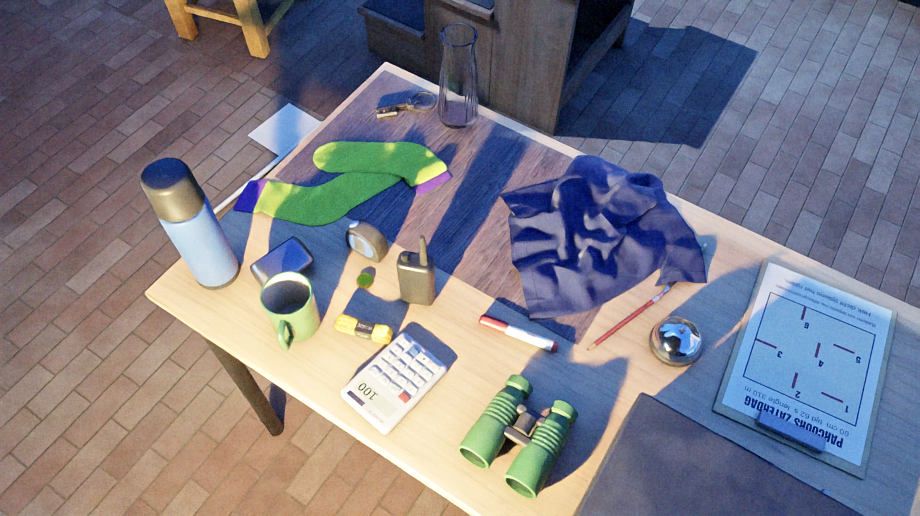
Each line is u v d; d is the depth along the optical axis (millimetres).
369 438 1025
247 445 1765
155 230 2131
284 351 1102
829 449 1019
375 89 1430
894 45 2642
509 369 1089
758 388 1071
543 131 2377
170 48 2591
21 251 2083
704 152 2331
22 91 2458
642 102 2459
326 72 2528
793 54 2608
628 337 1122
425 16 2289
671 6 2758
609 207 1228
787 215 2188
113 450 1754
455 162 1322
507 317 1140
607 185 1283
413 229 1235
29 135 2342
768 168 2295
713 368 1093
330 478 1721
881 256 2105
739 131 2386
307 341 1112
